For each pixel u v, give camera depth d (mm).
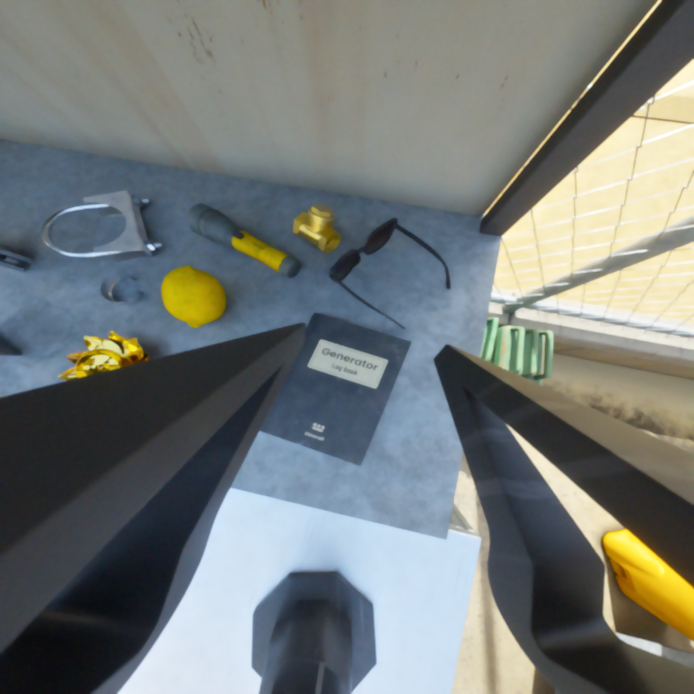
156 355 317
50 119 337
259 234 353
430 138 257
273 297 332
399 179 317
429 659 337
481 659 918
